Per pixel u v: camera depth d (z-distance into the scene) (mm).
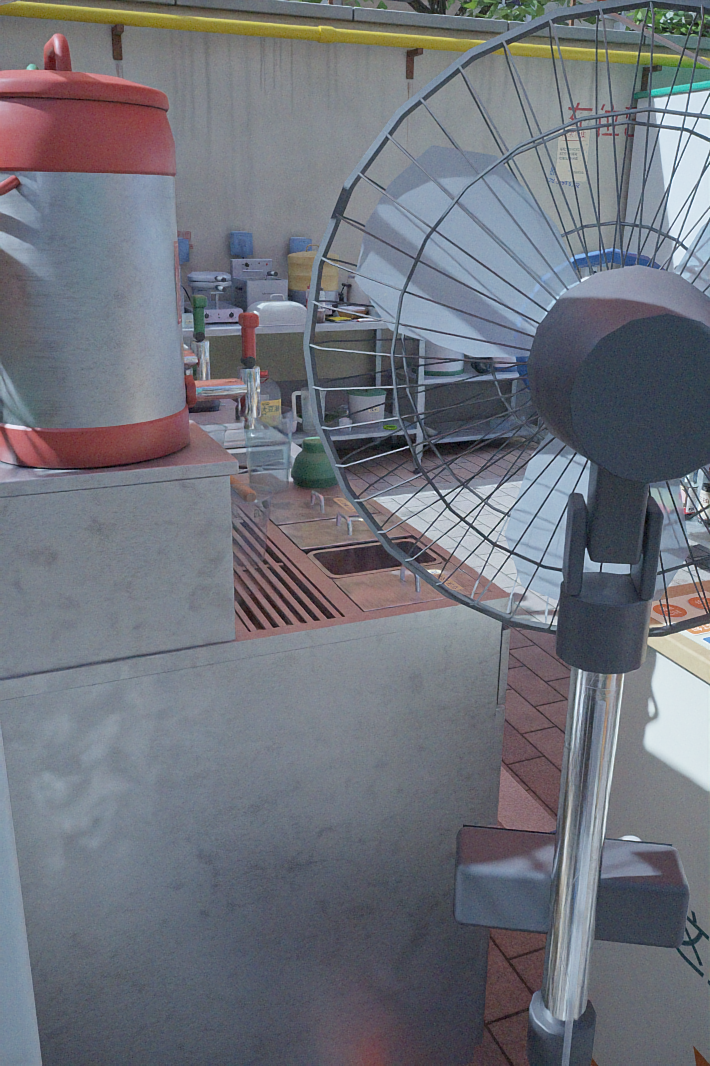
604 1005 1267
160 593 1013
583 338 501
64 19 4181
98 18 4217
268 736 1116
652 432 492
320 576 1249
